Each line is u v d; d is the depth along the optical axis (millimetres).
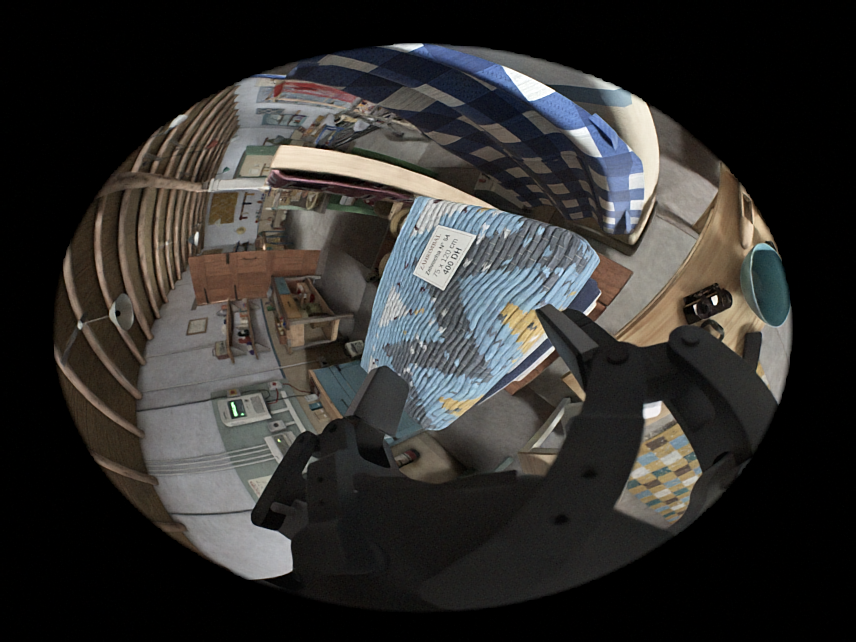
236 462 949
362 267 2141
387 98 71
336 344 2697
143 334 1229
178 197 1286
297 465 53
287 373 2028
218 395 1408
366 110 1326
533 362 285
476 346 212
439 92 54
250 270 2509
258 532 405
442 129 153
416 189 262
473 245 194
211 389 1429
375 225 1843
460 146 206
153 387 987
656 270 527
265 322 2576
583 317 58
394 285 289
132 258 777
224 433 1125
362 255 2101
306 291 2806
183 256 2554
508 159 242
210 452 896
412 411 326
